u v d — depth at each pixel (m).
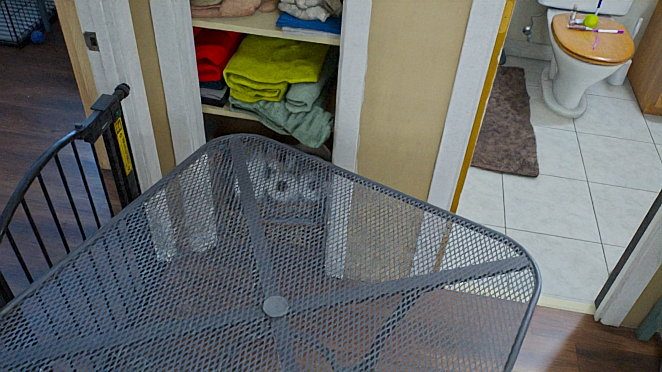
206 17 1.629
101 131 1.464
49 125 2.689
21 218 2.239
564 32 2.716
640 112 3.028
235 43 1.888
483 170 2.601
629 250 1.848
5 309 1.088
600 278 2.159
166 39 1.549
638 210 2.453
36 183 2.391
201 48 1.749
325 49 1.879
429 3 1.363
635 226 2.378
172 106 1.699
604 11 2.954
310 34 1.578
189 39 1.597
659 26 2.975
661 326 1.825
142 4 1.507
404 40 1.438
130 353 1.036
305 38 1.592
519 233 2.315
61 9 1.983
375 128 1.635
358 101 1.566
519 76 3.191
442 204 1.761
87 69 2.138
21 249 2.123
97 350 1.036
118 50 1.508
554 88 3.036
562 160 2.685
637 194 2.531
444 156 1.636
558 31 2.723
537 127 2.874
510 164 2.609
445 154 1.631
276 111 1.739
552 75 3.131
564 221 2.380
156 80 1.665
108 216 2.271
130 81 1.575
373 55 1.482
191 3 1.594
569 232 2.333
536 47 3.348
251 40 1.867
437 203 1.761
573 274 2.167
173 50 1.570
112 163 1.580
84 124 1.405
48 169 2.460
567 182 2.568
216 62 1.733
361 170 1.748
